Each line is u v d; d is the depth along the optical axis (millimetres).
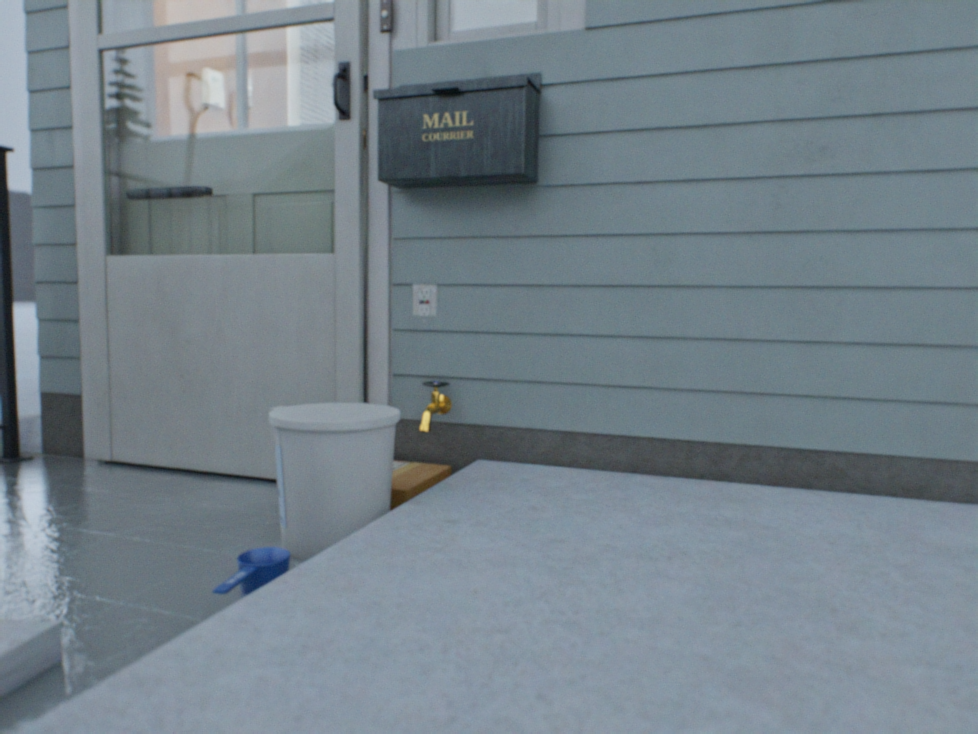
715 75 1509
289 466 1334
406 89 1598
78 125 2076
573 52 1601
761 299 1513
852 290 1456
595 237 1619
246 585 1179
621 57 1566
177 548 1408
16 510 1642
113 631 1052
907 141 1401
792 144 1469
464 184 1678
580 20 1594
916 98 1388
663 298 1579
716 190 1526
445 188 1723
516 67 1645
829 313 1470
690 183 1543
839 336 1465
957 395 1404
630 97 1568
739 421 1545
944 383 1411
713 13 1498
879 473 1463
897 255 1422
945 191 1387
